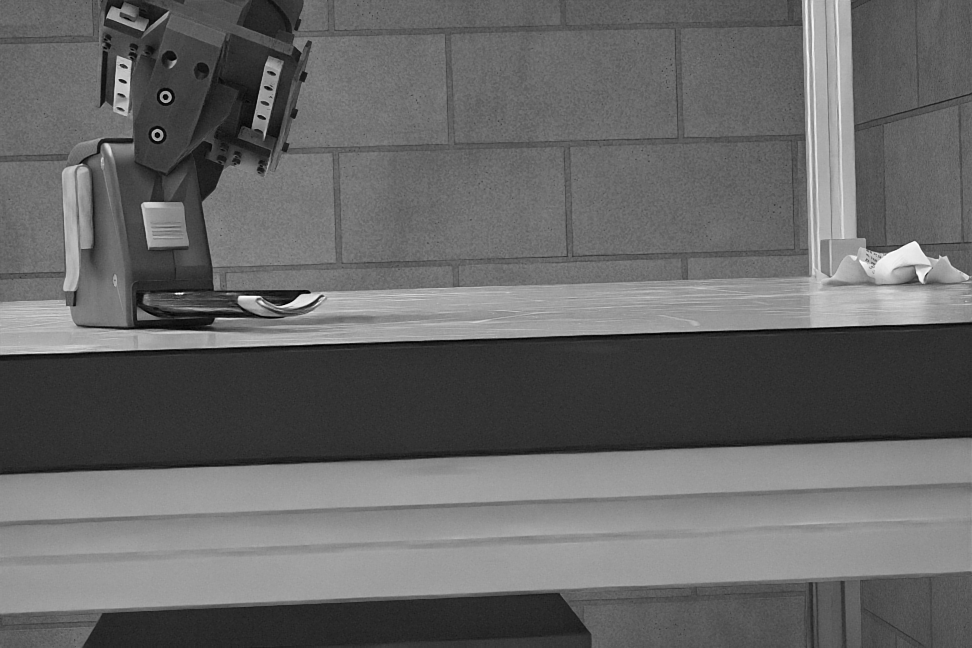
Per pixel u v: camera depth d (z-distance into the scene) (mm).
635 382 637
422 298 1452
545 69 3669
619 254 3686
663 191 3689
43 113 3607
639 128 3683
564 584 647
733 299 1094
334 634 1507
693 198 3693
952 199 2955
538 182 3672
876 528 655
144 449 626
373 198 3652
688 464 649
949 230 2974
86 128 3613
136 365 625
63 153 3611
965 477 656
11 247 3609
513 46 3664
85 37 3609
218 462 629
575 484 646
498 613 1576
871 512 664
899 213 3228
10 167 3605
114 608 636
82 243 915
